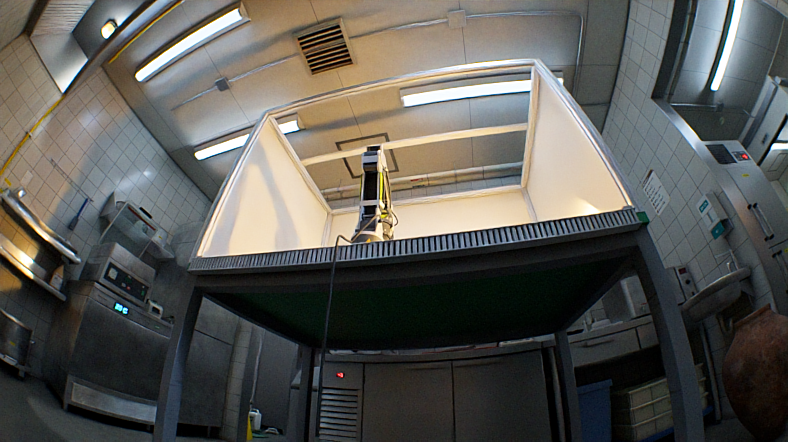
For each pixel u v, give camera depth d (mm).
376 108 2146
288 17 1523
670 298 427
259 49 1683
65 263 1170
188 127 2160
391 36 1680
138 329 1292
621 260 597
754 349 408
